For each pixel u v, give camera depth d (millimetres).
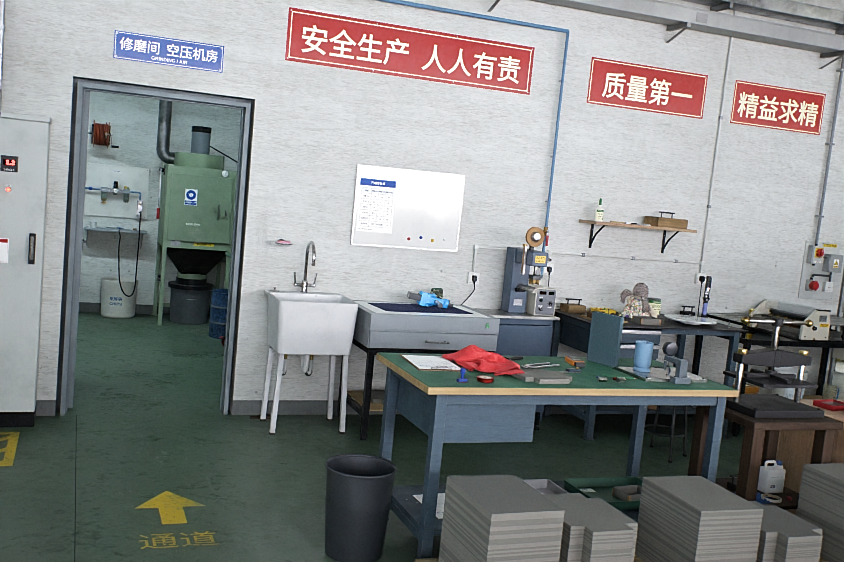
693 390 4184
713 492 3777
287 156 5921
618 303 6981
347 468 4074
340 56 5951
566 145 6638
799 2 6933
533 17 6409
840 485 4029
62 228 5497
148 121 9425
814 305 7675
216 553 3836
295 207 5985
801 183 7452
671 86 6881
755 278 7417
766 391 7616
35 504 4187
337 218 6097
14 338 5211
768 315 7287
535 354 6393
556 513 3277
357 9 5956
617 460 5808
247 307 5961
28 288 5202
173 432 5499
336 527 3850
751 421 4362
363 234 6161
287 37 5813
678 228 6809
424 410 4000
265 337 6031
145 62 5531
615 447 6116
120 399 6140
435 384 3758
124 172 9395
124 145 9373
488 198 6473
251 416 6001
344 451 5439
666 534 3724
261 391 6071
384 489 3846
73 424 5474
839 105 7482
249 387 6038
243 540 3995
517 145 6498
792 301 7586
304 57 5868
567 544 3406
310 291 6098
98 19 5413
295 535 4104
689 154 7029
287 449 5372
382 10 6016
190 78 5642
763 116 7220
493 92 6377
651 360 4872
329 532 3887
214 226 9081
